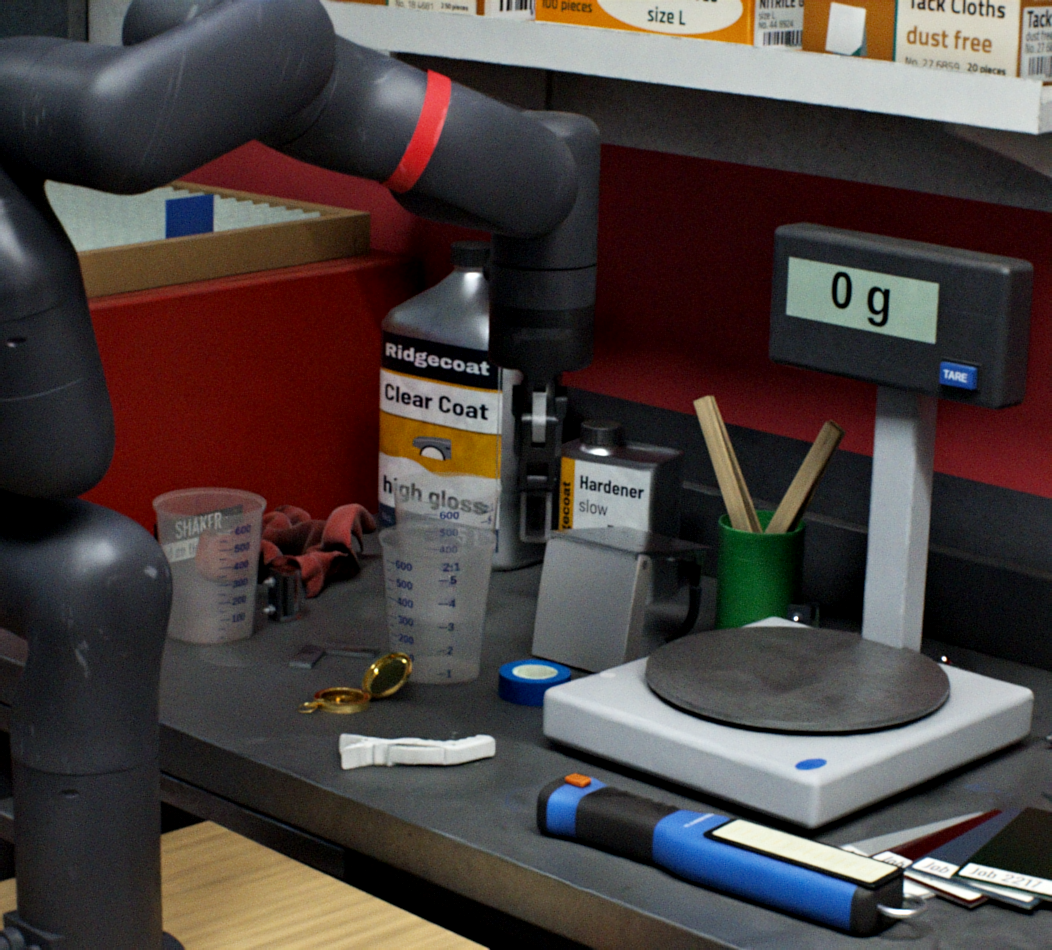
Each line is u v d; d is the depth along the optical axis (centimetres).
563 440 261.6
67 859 166.7
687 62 211.7
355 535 244.1
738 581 227.1
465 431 244.9
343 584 242.3
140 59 150.3
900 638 208.2
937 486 231.6
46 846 167.0
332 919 183.0
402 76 171.4
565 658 221.1
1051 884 175.7
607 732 196.7
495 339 189.8
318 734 204.0
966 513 229.9
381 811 189.6
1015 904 173.7
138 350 245.3
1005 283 193.2
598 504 238.9
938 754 194.7
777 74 205.7
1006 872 177.6
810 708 194.2
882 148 229.7
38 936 168.2
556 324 187.8
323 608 235.1
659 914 172.9
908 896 170.9
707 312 246.4
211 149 154.7
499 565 246.9
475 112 172.3
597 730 197.4
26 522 165.4
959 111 194.7
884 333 201.3
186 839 196.1
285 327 258.1
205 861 192.2
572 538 220.4
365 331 266.0
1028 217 220.5
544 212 177.4
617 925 175.2
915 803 193.1
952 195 225.5
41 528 164.2
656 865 180.9
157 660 167.1
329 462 265.9
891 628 208.6
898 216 229.7
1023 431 224.4
